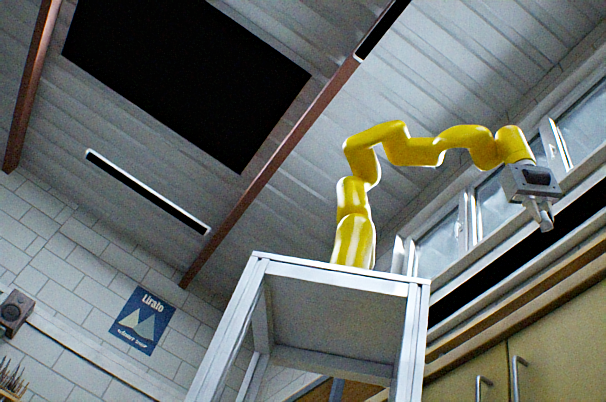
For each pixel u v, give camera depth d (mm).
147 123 3967
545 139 2762
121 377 3915
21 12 3602
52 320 3873
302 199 4039
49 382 3596
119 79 3735
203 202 4332
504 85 3121
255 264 999
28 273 4019
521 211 2305
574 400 737
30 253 4134
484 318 1711
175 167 4166
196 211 4384
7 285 3852
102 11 3422
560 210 2060
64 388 3634
